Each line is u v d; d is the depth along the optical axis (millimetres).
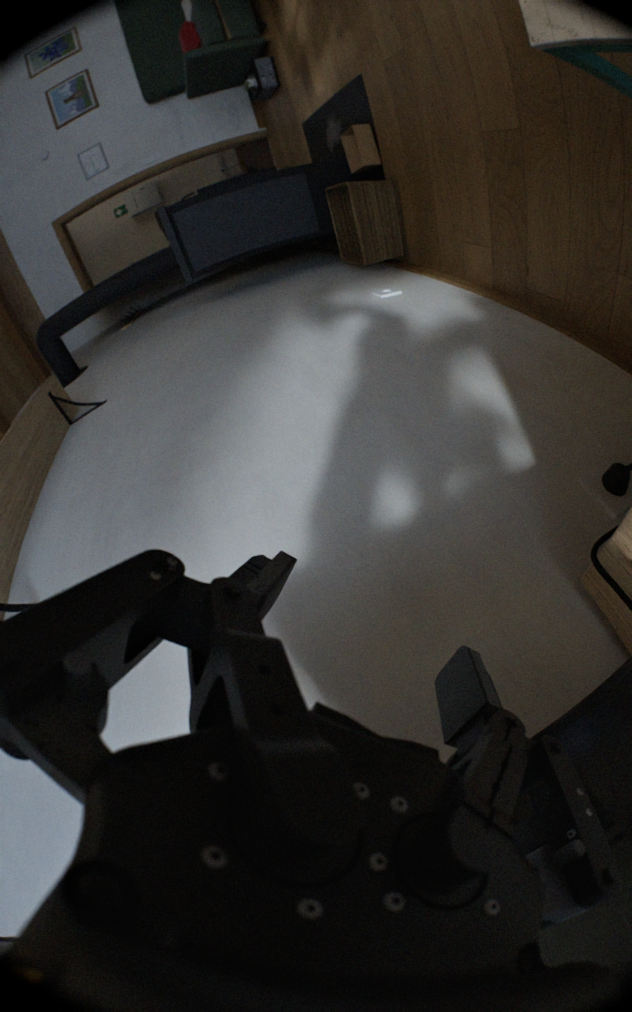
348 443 558
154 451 688
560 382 568
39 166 991
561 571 348
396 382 650
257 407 694
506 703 278
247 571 104
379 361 719
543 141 380
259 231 1238
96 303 1286
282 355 844
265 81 943
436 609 359
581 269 573
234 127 1535
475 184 680
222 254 1262
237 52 660
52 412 891
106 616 51
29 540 617
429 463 496
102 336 2241
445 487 462
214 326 1221
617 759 108
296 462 555
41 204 1291
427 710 294
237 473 570
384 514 455
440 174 766
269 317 1110
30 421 757
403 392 623
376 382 663
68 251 1769
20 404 1684
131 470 665
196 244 1176
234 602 78
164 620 75
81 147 1083
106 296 1287
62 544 570
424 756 58
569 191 440
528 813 65
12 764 273
